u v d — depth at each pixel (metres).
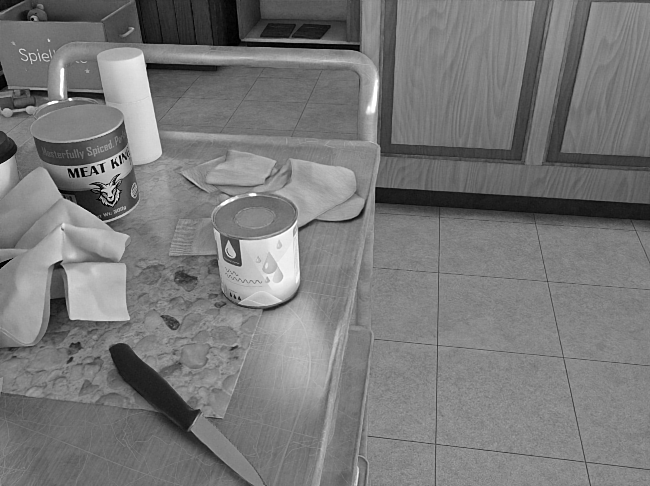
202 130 2.942
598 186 2.133
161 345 0.535
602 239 2.148
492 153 2.137
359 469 1.177
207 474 0.432
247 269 0.546
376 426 1.524
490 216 2.282
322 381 0.499
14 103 3.104
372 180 0.743
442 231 2.209
